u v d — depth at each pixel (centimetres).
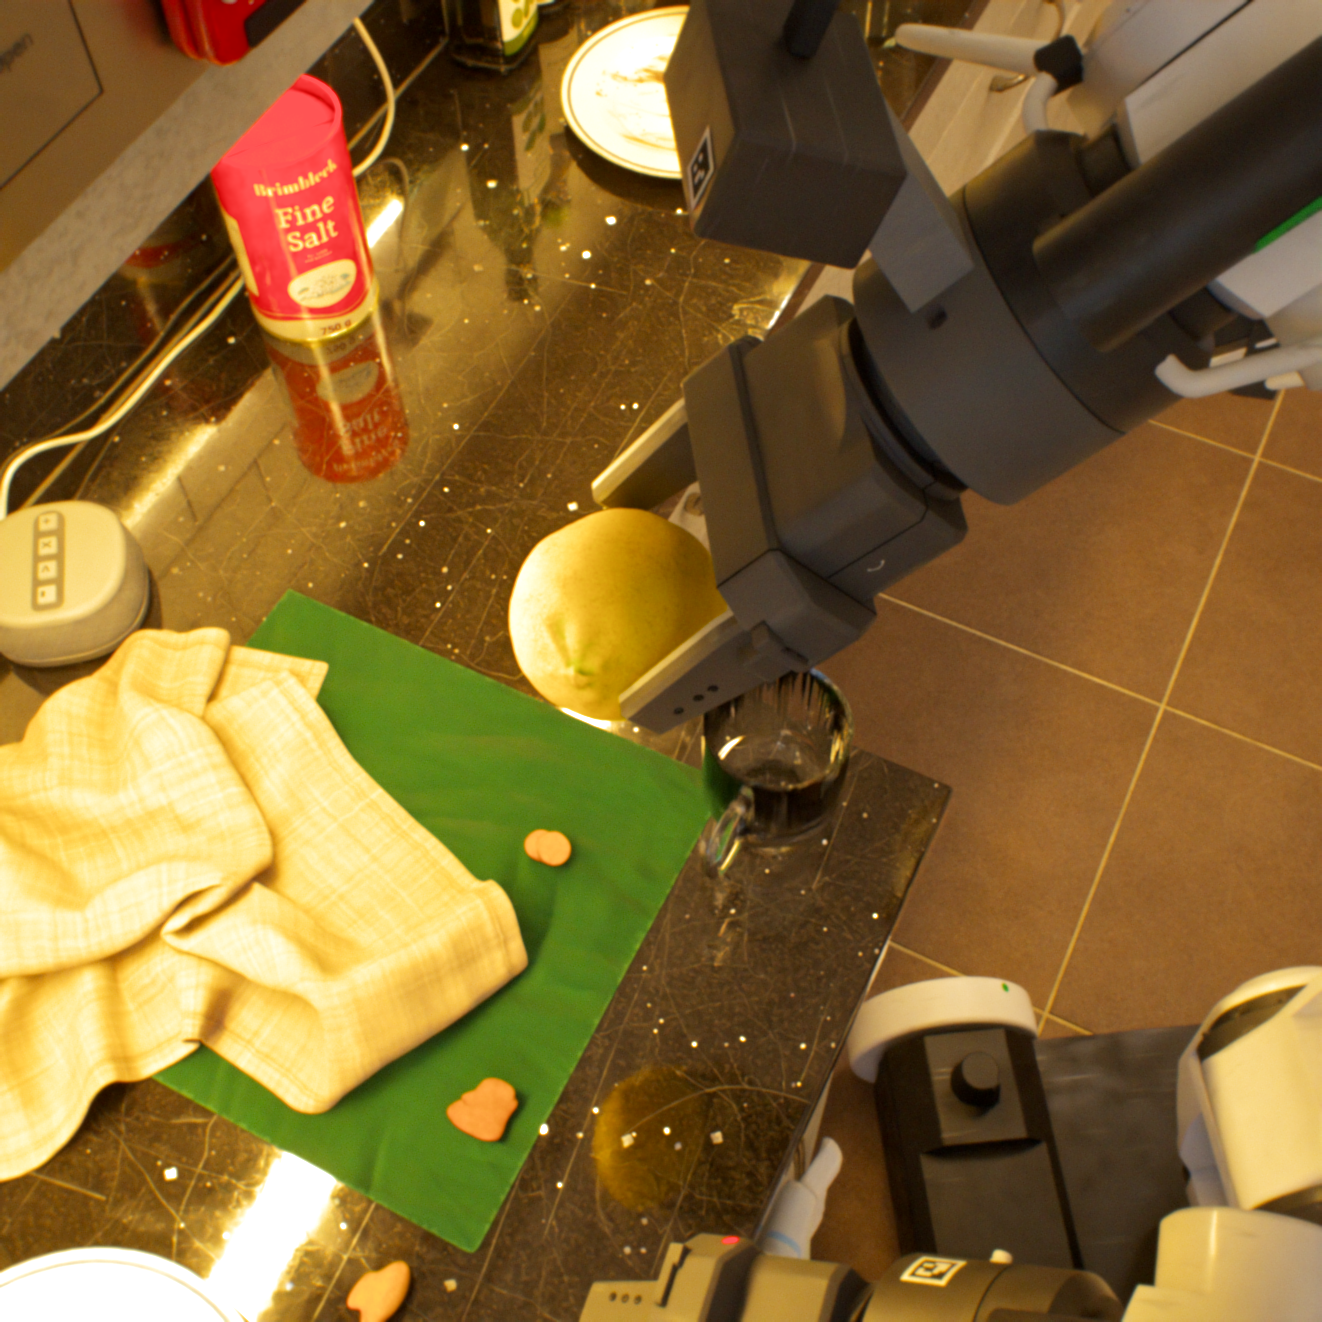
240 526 99.5
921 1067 151.8
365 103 118.6
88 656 93.3
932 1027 155.4
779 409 49.7
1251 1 39.7
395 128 119.9
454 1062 80.4
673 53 41.3
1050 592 206.9
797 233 38.8
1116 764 192.9
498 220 114.3
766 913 84.7
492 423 103.8
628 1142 78.2
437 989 79.6
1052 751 194.0
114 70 44.5
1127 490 215.9
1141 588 207.0
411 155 118.2
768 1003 81.9
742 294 109.8
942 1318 52.9
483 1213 76.3
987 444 44.8
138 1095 79.8
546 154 118.1
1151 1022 175.2
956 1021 155.0
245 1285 74.8
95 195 48.9
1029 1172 147.7
